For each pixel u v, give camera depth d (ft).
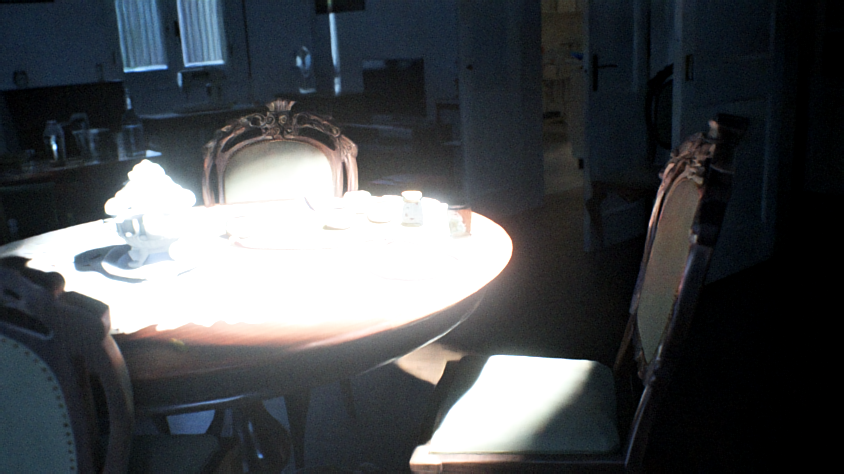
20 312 3.461
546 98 34.721
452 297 4.900
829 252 14.021
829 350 9.969
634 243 15.289
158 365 4.072
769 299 11.884
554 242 15.673
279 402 9.416
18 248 6.669
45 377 3.519
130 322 4.725
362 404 9.251
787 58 13.383
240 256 6.051
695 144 5.132
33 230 13.345
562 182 21.558
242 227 6.466
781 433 8.064
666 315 4.850
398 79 19.436
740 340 10.447
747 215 13.069
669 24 14.530
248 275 5.548
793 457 7.610
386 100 19.967
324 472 7.010
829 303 11.575
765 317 11.188
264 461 6.226
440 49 19.411
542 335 11.011
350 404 8.811
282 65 23.213
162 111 21.147
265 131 8.529
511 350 10.561
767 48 12.661
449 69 19.308
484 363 6.140
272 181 8.473
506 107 17.409
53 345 3.443
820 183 18.637
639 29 14.689
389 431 8.587
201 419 9.088
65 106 18.452
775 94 12.977
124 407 3.641
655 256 5.543
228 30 21.978
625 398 5.818
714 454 7.755
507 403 5.429
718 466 7.542
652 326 5.087
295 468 7.442
